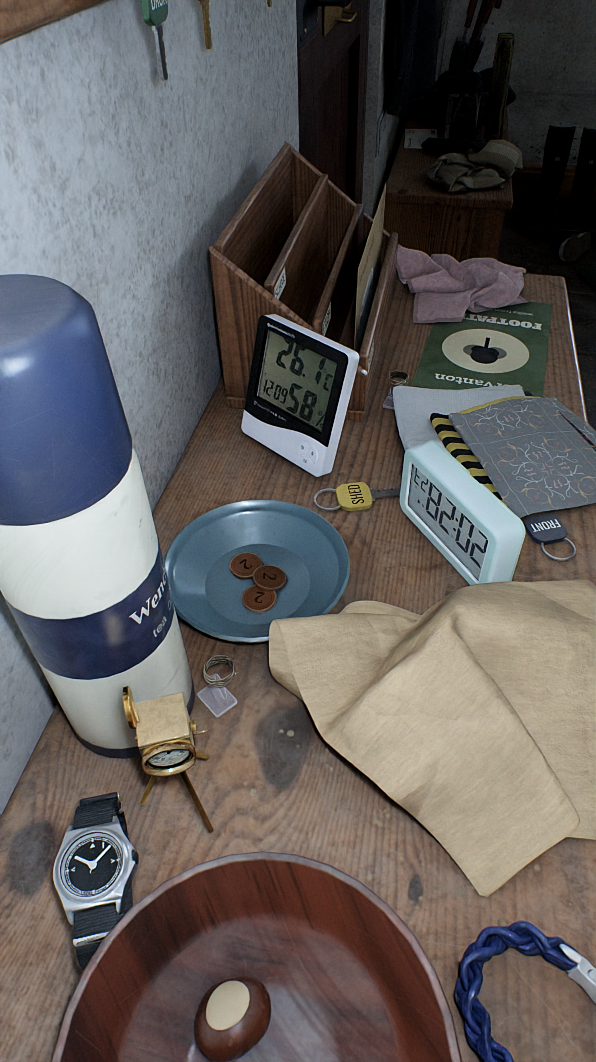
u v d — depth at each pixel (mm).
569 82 2729
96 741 392
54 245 376
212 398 668
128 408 500
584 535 528
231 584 493
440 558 514
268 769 400
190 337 609
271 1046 300
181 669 393
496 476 555
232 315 584
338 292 656
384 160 2097
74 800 389
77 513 273
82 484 264
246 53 656
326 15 1114
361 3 1475
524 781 347
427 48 1828
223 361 619
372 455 601
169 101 498
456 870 358
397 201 1958
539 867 358
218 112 602
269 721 422
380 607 471
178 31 496
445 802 352
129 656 340
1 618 372
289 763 403
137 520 302
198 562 501
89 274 418
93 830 330
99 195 417
